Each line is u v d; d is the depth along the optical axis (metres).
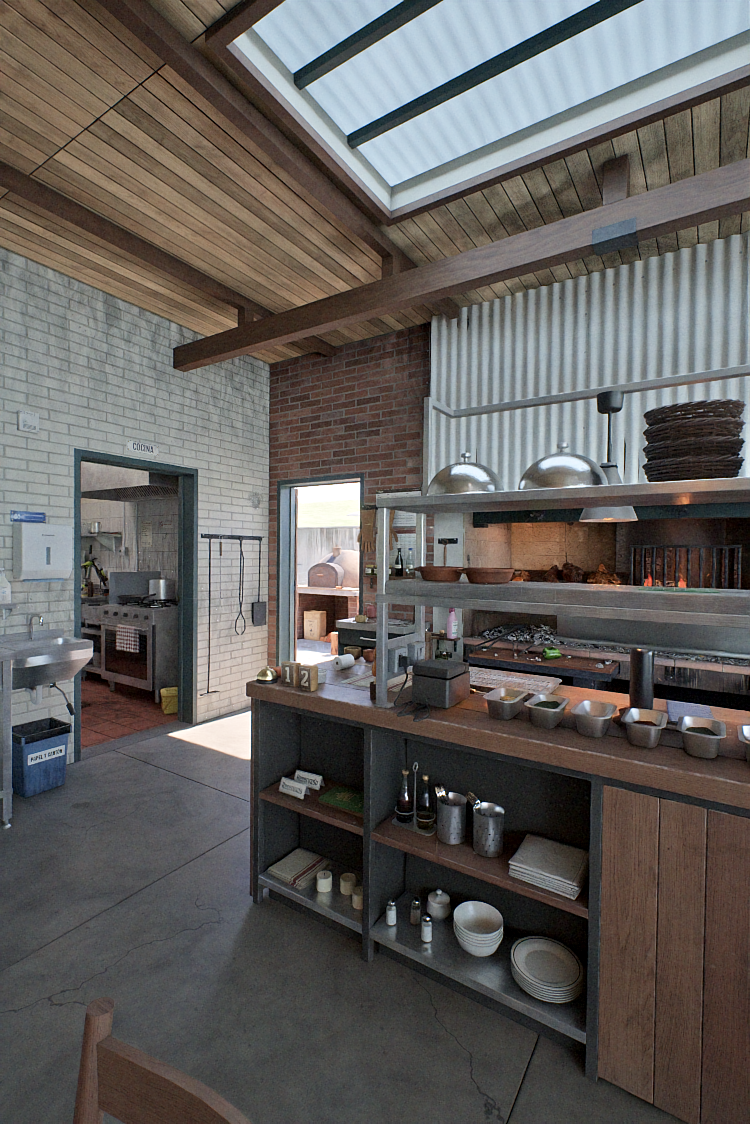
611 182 2.339
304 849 2.237
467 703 1.805
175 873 2.292
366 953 1.803
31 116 2.146
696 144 2.255
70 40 1.825
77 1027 1.546
